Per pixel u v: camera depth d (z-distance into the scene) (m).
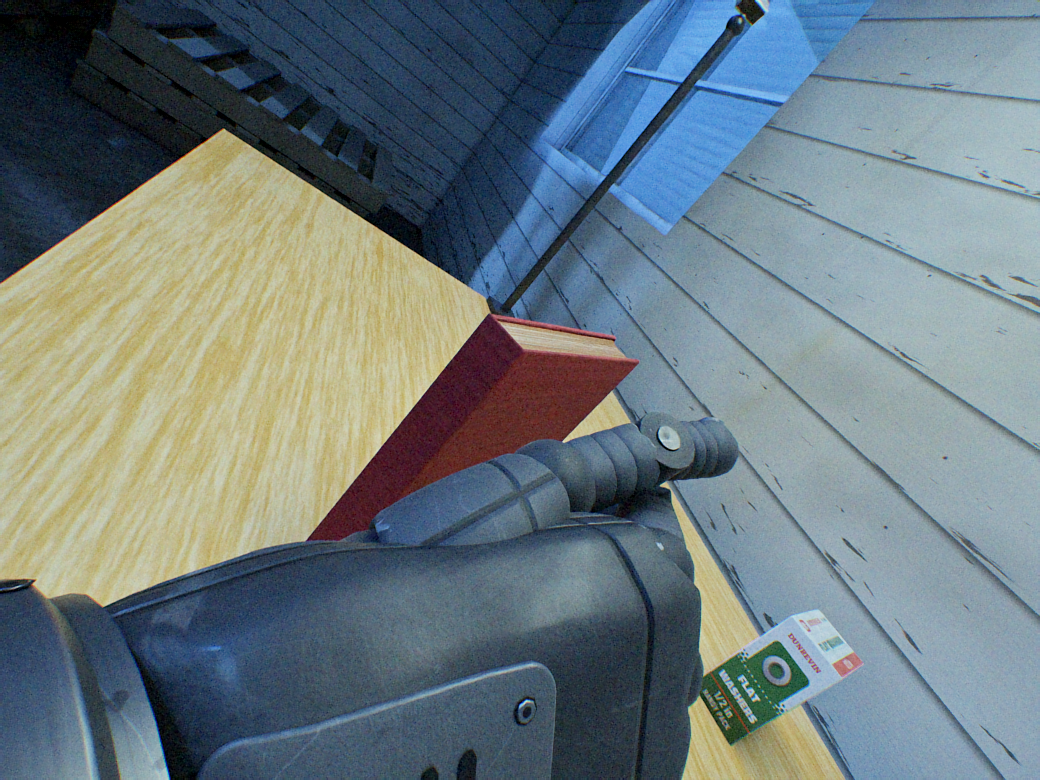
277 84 2.987
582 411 0.389
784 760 0.512
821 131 1.167
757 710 0.465
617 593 0.077
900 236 0.907
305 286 0.595
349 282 0.679
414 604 0.064
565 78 2.842
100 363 0.341
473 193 3.275
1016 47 0.898
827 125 1.161
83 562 0.251
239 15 3.145
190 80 2.183
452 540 0.075
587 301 1.623
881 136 1.034
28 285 0.350
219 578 0.063
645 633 0.077
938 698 0.613
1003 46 0.918
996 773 0.553
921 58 1.043
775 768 0.492
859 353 0.871
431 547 0.074
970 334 0.756
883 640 0.676
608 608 0.075
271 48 3.258
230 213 0.609
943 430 0.728
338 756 0.051
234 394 0.398
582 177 2.075
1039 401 0.662
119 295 0.397
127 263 0.429
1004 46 0.916
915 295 0.842
